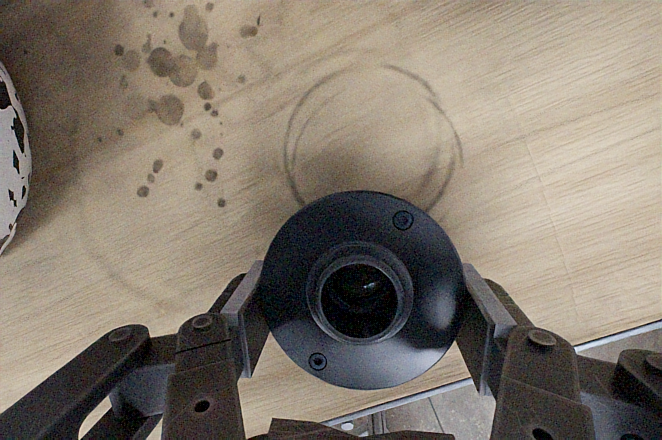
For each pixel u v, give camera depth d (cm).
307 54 12.9
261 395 14.4
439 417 102.1
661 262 11.7
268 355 14.2
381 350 9.8
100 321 15.3
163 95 13.9
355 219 9.6
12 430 5.6
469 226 12.5
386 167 12.8
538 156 12.0
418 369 9.7
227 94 13.5
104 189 14.7
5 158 10.9
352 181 13.0
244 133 13.5
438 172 12.5
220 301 10.2
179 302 14.6
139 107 14.1
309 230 9.8
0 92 11.0
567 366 6.3
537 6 11.6
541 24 11.6
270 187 13.6
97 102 14.4
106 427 7.8
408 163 12.7
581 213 11.9
